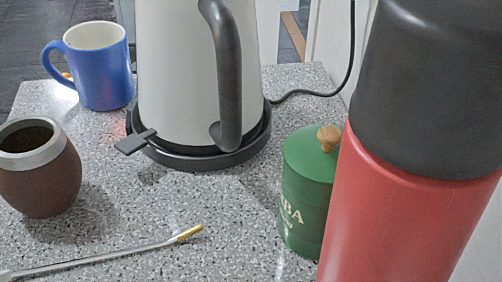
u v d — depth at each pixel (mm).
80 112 633
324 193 396
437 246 259
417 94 207
